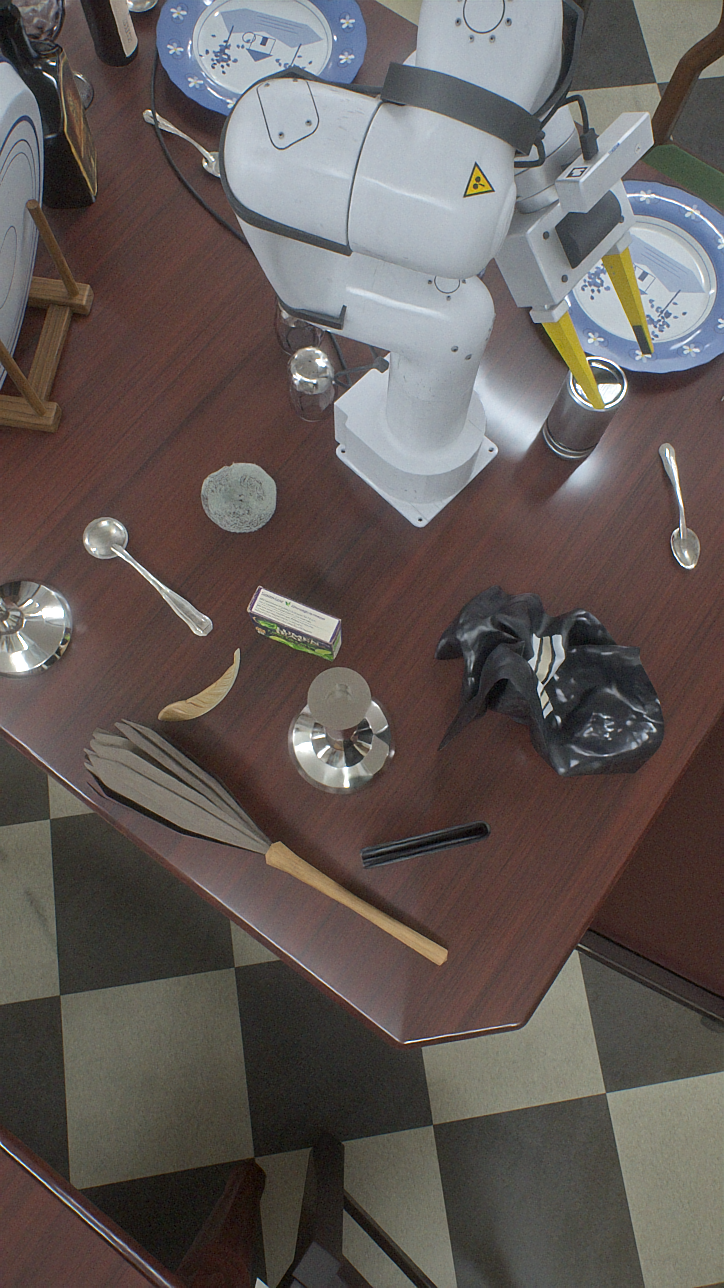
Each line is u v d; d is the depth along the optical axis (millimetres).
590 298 986
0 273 790
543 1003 1500
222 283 983
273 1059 1462
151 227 1000
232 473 897
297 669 866
